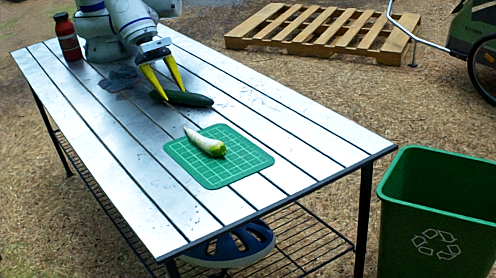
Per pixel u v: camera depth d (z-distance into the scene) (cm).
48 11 497.0
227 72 152.4
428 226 128.8
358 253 139.7
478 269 129.8
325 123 122.2
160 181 108.3
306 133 119.1
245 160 111.6
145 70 134.0
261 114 128.9
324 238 183.1
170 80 152.4
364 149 111.3
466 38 256.6
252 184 104.5
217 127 124.8
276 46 329.0
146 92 146.2
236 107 133.1
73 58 174.2
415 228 131.9
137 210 100.5
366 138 114.9
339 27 336.7
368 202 126.7
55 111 142.1
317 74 300.1
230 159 112.5
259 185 104.0
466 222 118.8
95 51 168.4
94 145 123.6
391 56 297.4
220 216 96.8
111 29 146.7
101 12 144.4
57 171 237.4
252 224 138.1
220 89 143.2
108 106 141.1
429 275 142.3
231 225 94.2
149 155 117.4
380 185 133.7
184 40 179.8
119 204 102.6
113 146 122.3
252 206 99.2
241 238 135.2
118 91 148.9
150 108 137.4
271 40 327.6
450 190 149.7
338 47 309.6
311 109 128.5
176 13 161.7
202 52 168.1
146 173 111.3
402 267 146.2
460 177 145.0
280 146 115.5
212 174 108.3
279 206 98.3
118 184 108.6
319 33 351.9
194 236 92.6
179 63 162.0
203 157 114.2
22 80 341.5
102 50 167.8
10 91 327.0
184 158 114.5
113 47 168.0
